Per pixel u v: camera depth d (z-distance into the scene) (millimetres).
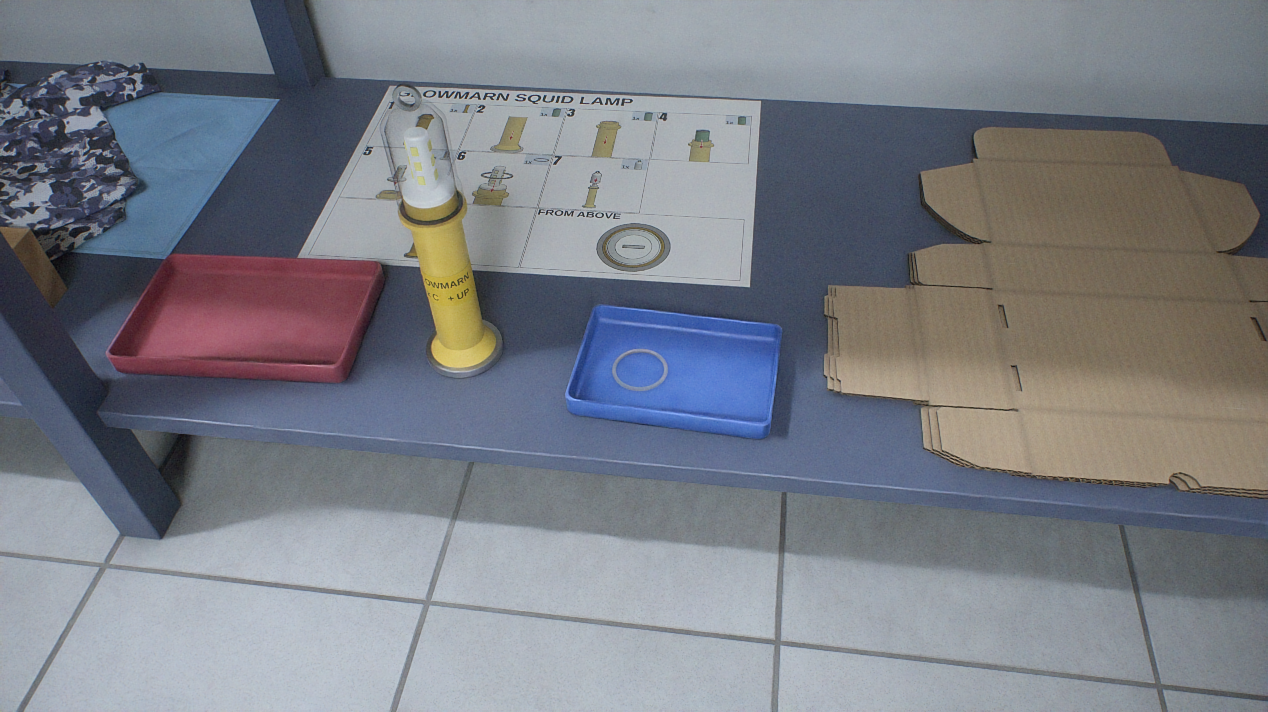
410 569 853
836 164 973
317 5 1091
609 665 786
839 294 831
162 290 863
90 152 1016
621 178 966
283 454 944
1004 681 768
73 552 874
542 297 852
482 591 836
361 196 958
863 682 770
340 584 844
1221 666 771
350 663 794
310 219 936
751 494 896
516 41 1089
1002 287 831
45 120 1036
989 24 999
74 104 1053
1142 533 856
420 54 1119
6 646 813
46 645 813
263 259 866
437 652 798
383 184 970
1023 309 812
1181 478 696
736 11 1027
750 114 1037
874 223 908
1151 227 879
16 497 918
